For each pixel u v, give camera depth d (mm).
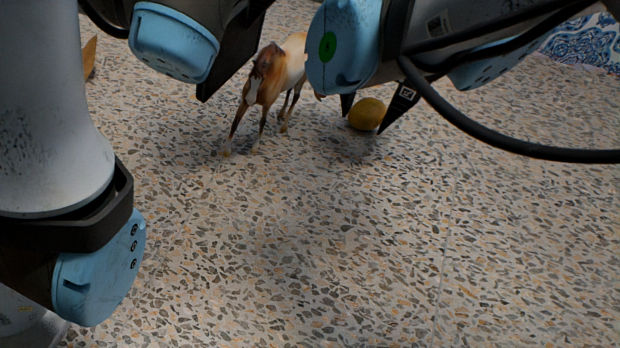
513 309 436
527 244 482
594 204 519
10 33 125
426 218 499
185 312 423
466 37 191
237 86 626
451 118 199
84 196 182
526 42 187
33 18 125
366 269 457
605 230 497
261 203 504
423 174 538
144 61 260
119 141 555
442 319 427
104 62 649
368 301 436
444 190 524
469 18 199
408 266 461
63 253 202
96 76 629
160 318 419
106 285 235
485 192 524
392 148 563
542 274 460
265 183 522
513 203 516
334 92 271
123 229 217
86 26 703
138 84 622
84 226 181
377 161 549
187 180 521
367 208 505
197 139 561
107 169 192
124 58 656
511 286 451
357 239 479
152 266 451
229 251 465
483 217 502
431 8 212
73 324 413
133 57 659
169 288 438
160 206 497
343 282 448
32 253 200
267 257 462
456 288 448
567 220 503
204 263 455
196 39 225
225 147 555
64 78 148
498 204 514
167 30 221
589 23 634
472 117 603
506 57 276
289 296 437
